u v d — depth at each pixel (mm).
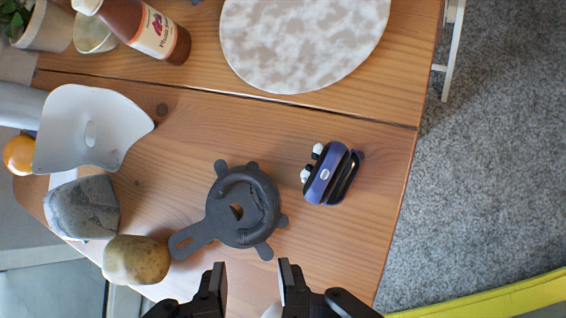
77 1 280
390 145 325
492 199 910
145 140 448
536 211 855
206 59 418
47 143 400
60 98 373
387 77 331
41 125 388
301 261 350
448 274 939
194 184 409
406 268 989
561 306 655
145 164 444
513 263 868
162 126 437
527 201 869
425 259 970
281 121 371
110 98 402
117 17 315
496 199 905
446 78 904
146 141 447
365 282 323
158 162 435
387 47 333
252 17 387
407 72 323
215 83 409
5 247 631
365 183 331
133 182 451
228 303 379
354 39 333
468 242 926
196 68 423
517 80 902
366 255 325
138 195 446
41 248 880
